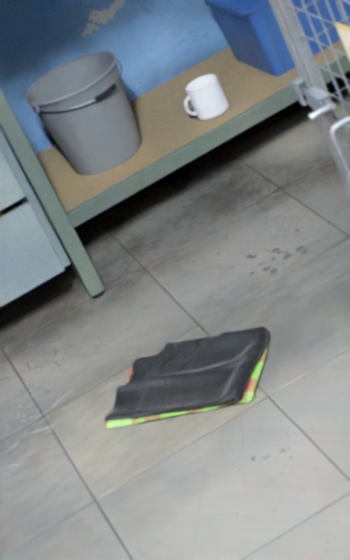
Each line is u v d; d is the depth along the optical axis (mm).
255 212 3740
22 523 3010
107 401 3270
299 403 2958
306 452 2814
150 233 3890
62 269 3618
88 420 3237
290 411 2948
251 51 4004
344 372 2984
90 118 3809
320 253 3428
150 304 3563
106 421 3203
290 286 3359
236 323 3320
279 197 3755
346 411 2871
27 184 3589
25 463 3196
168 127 3974
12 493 3118
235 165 4025
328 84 4220
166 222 3905
